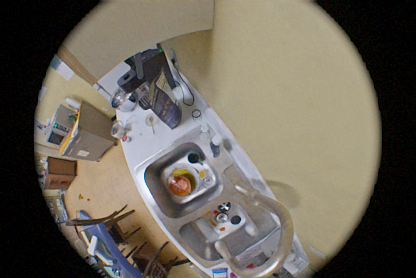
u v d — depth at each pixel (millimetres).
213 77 307
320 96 78
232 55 177
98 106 1129
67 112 538
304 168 161
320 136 103
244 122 312
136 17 63
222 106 385
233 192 465
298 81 98
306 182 164
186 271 621
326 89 65
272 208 175
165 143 544
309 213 169
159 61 410
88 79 88
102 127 1156
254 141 318
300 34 50
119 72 528
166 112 419
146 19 76
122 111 563
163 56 403
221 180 495
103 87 513
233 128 413
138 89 682
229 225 563
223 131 481
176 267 724
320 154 112
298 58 76
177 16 96
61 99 451
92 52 61
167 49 511
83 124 746
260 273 59
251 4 58
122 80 368
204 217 587
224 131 468
